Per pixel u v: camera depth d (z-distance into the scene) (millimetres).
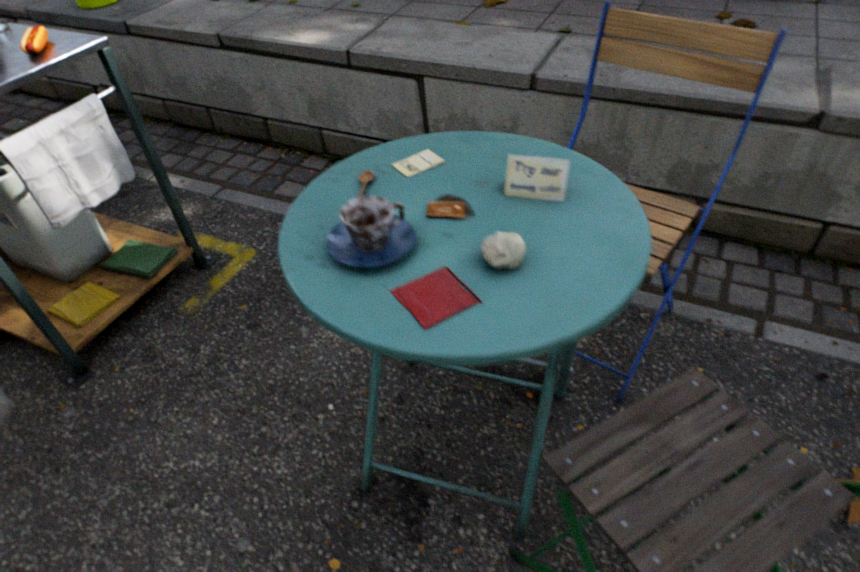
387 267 854
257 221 2177
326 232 926
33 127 1291
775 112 1616
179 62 2515
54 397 1614
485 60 1935
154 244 1937
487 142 1106
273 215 2200
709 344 1617
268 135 2600
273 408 1544
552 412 1484
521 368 1594
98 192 1468
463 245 882
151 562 1262
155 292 1915
